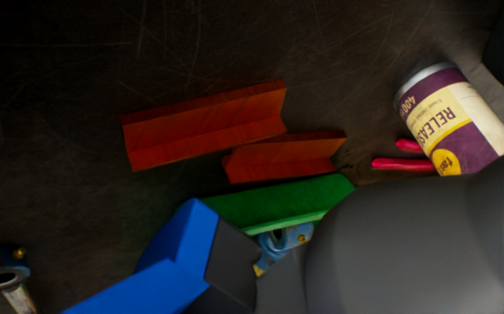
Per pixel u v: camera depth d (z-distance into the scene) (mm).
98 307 55
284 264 71
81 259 506
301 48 352
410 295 53
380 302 54
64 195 396
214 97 357
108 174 394
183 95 346
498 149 399
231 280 73
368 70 410
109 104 326
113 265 550
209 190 484
